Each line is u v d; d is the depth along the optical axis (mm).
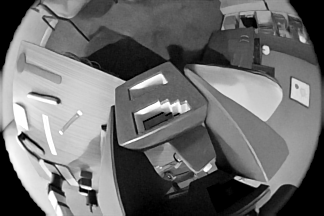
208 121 57
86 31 511
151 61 924
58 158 145
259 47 503
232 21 927
